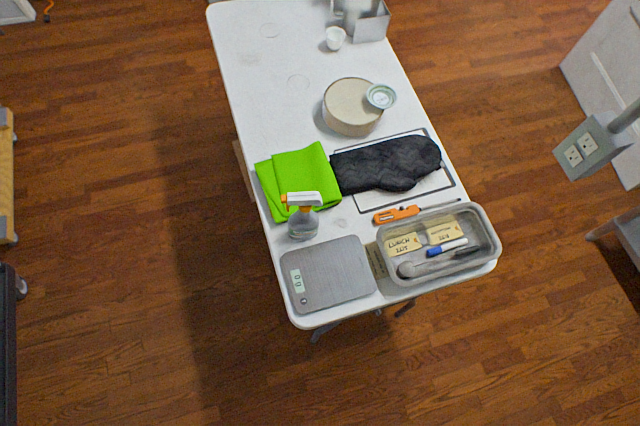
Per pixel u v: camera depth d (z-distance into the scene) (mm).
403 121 1309
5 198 1743
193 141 2082
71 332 1652
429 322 1781
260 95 1310
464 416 1630
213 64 2310
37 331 1643
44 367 1589
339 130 1236
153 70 2260
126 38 2346
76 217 1862
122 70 2244
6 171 1798
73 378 1581
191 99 2194
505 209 2052
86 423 1520
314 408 1603
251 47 1395
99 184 1941
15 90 2135
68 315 1679
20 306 1679
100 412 1539
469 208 1134
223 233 1884
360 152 1186
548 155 2217
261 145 1230
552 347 1774
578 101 2405
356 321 1760
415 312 1796
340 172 1165
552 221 2043
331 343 1713
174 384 1600
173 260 1812
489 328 1789
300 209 960
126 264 1788
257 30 1432
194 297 1751
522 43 2580
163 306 1725
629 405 1695
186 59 2311
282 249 1096
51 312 1678
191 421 1550
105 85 2192
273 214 1102
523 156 2201
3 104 2092
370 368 1682
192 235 1869
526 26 2652
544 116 2334
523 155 2204
